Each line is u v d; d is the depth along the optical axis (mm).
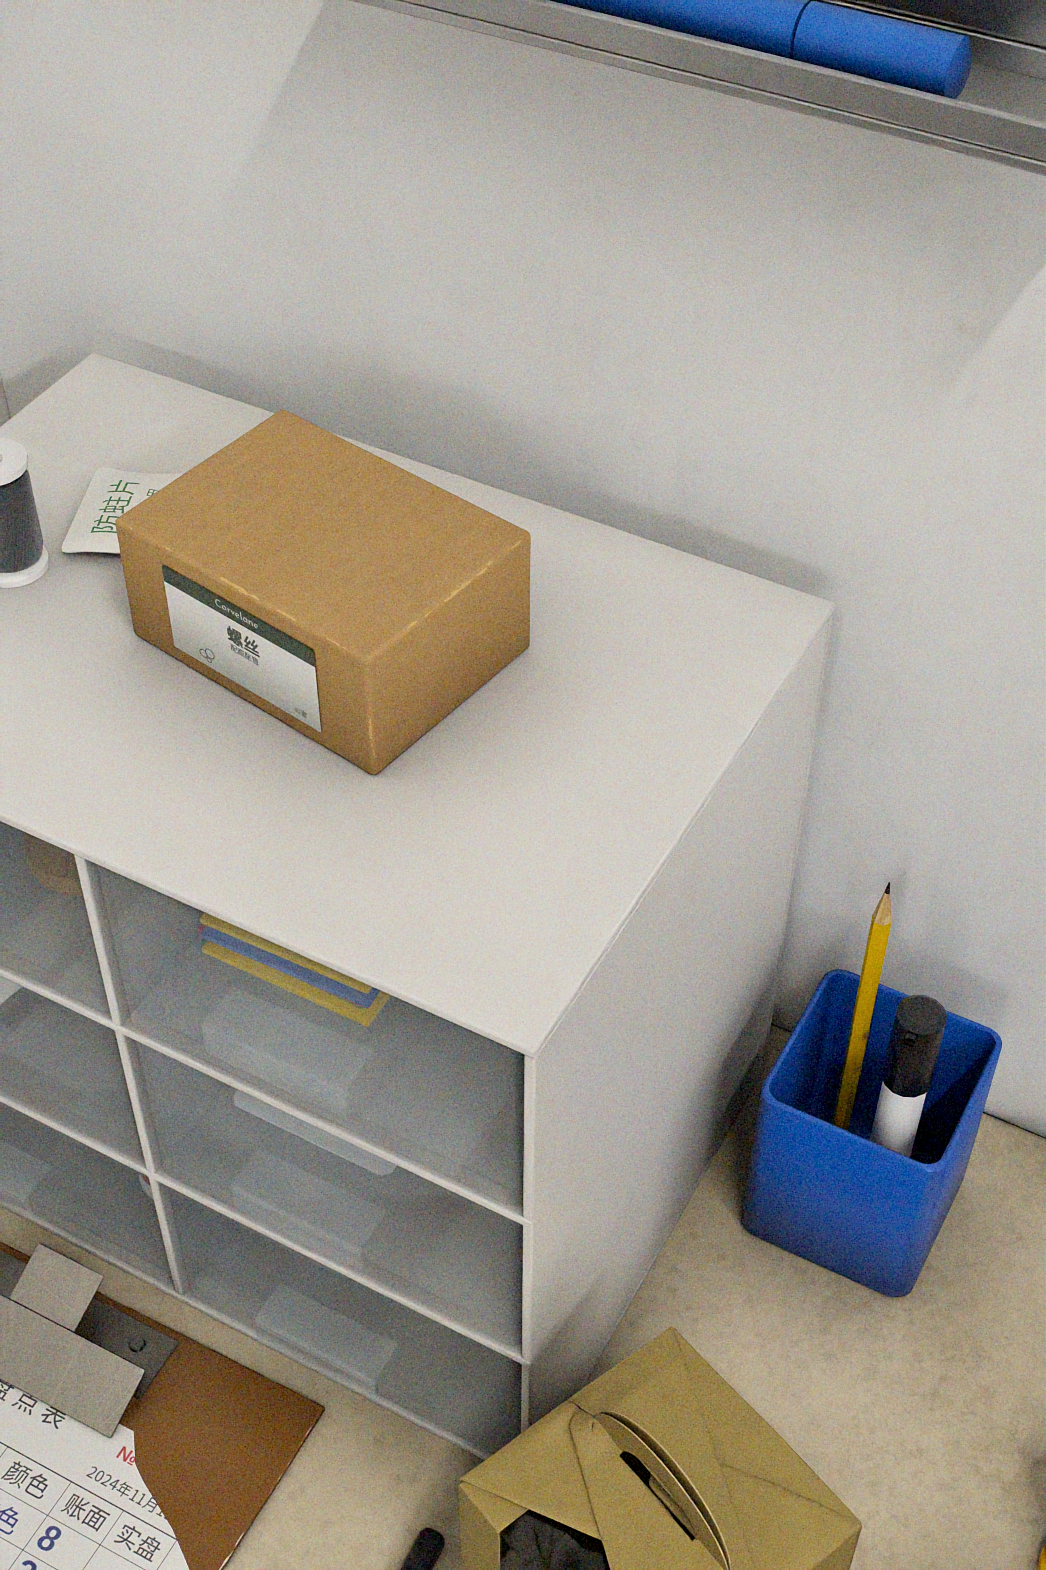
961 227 615
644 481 744
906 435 674
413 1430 768
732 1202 840
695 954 692
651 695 662
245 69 712
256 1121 756
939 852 792
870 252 636
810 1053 824
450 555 634
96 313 833
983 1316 802
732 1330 798
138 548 646
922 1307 805
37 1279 791
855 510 705
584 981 580
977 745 747
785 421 695
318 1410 770
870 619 733
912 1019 720
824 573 730
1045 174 524
